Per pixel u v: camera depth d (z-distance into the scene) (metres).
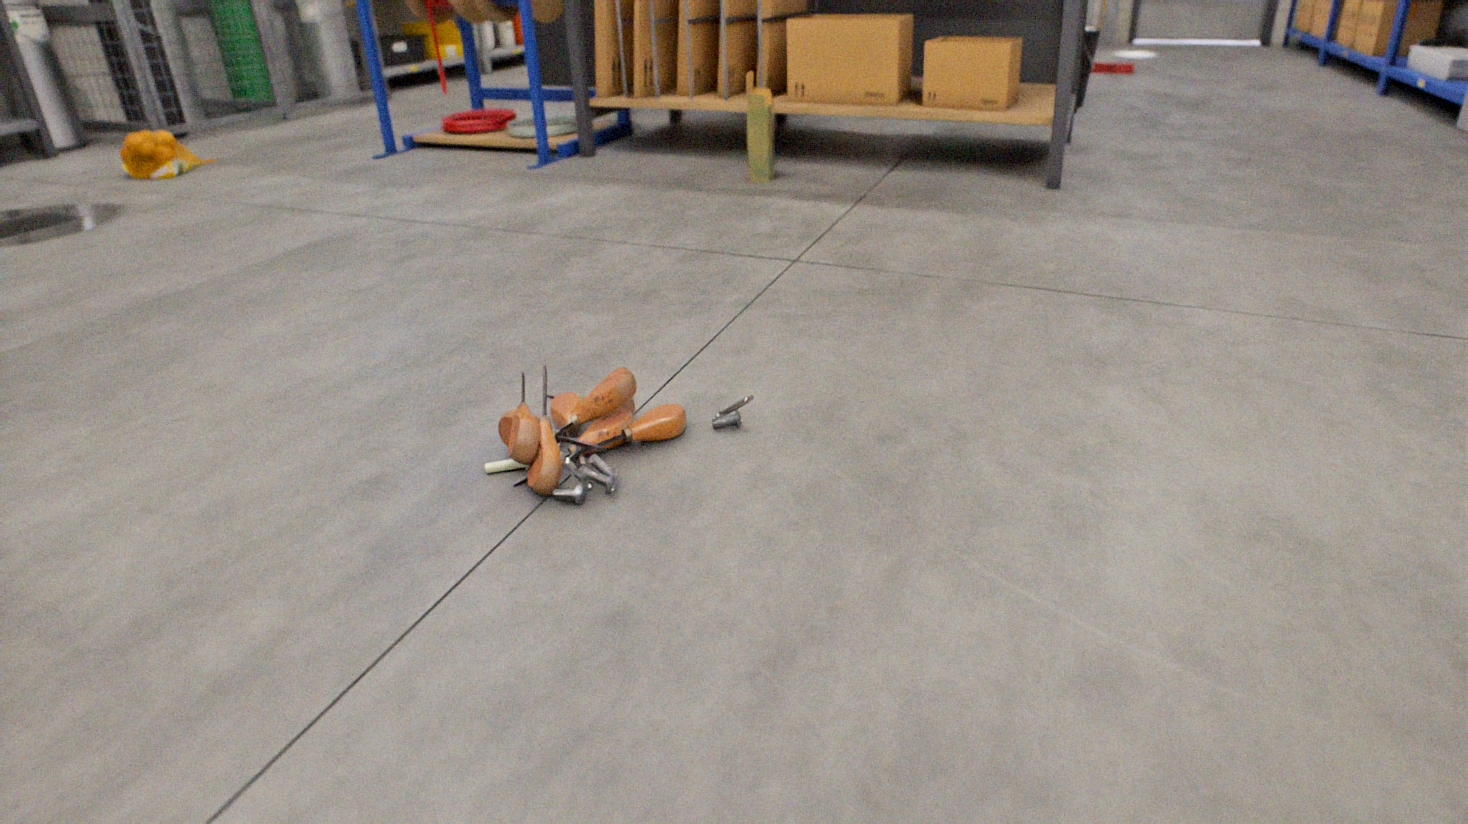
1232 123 3.024
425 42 4.771
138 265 1.798
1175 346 1.287
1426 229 1.809
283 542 0.891
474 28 5.127
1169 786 0.603
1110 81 4.131
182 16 3.746
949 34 2.840
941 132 2.945
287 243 1.919
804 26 2.354
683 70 2.583
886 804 0.597
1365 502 0.909
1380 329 1.329
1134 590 0.792
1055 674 0.702
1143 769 0.616
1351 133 2.814
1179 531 0.872
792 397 1.163
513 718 0.673
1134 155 2.550
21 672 0.730
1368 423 1.063
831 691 0.692
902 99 2.439
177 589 0.826
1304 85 3.899
